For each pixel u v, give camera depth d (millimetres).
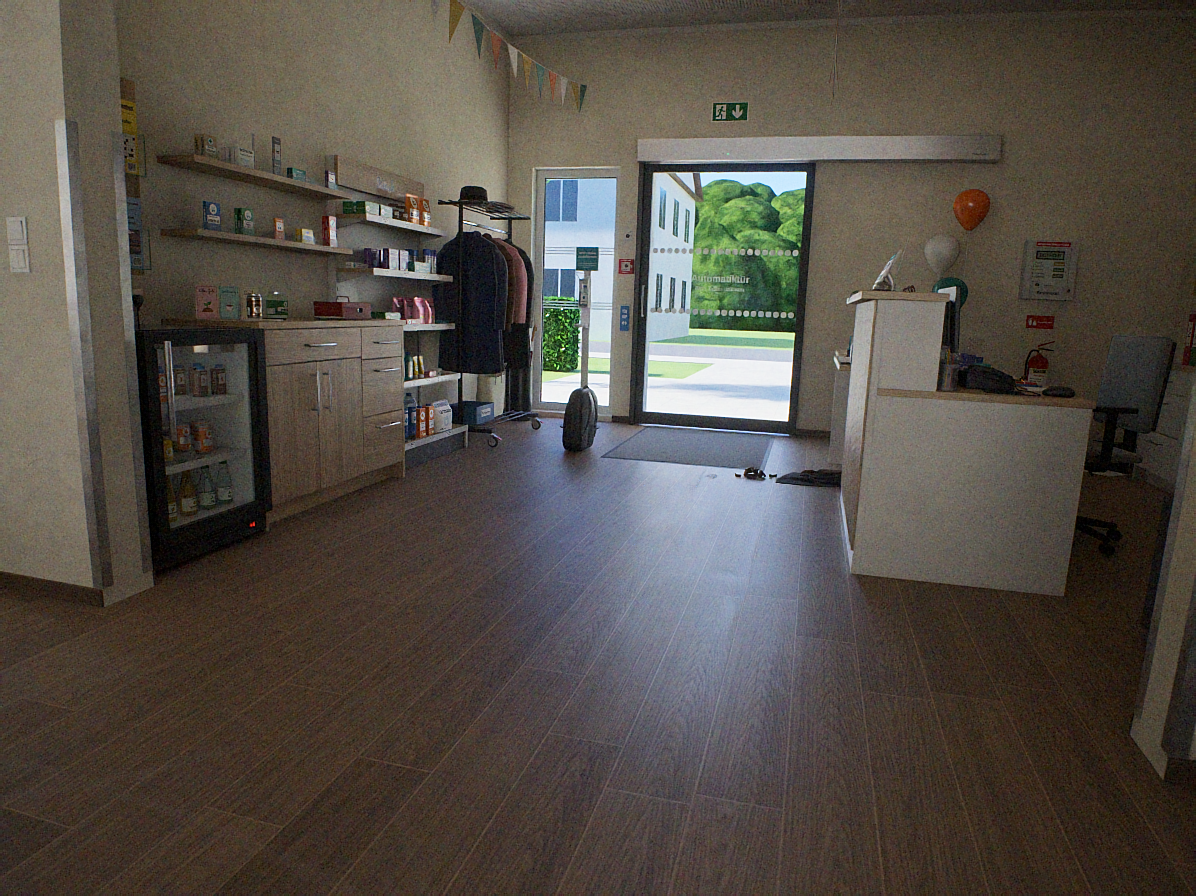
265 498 3163
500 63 6373
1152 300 5596
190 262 3378
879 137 5769
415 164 5193
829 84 5931
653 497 4146
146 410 2555
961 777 1675
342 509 3688
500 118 6472
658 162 6300
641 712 1919
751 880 1350
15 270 2279
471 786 1595
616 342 6737
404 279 5102
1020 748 1795
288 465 3399
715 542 3372
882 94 5844
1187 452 1701
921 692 2063
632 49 6275
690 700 1987
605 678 2092
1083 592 2873
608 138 6452
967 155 5631
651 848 1426
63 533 2420
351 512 3641
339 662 2123
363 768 1640
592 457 5199
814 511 3964
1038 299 5744
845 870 1379
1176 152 5390
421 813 1501
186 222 3335
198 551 2864
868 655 2284
